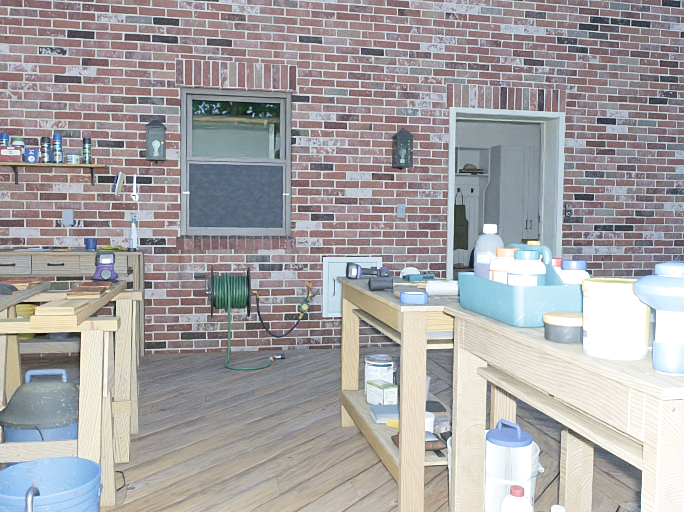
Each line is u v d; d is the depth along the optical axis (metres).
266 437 3.315
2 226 5.030
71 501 1.779
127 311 3.042
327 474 2.844
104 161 5.153
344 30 5.479
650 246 6.171
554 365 1.342
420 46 5.621
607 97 6.000
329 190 5.525
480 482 1.899
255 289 5.446
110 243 5.197
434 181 5.707
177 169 5.269
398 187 5.643
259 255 5.437
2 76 4.972
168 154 5.248
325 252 5.546
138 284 4.798
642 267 6.166
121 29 5.127
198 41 5.248
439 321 2.441
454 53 5.685
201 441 3.243
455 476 1.884
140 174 5.213
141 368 4.784
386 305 2.606
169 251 5.290
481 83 5.744
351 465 2.951
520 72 5.813
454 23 5.666
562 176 5.912
